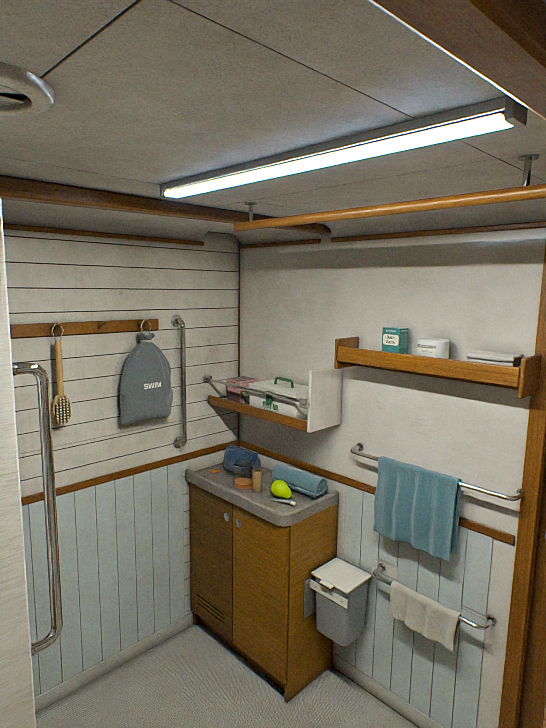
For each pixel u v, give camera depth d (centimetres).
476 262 169.4
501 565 173.4
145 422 229.0
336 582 206.7
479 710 184.7
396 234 188.5
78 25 51.2
